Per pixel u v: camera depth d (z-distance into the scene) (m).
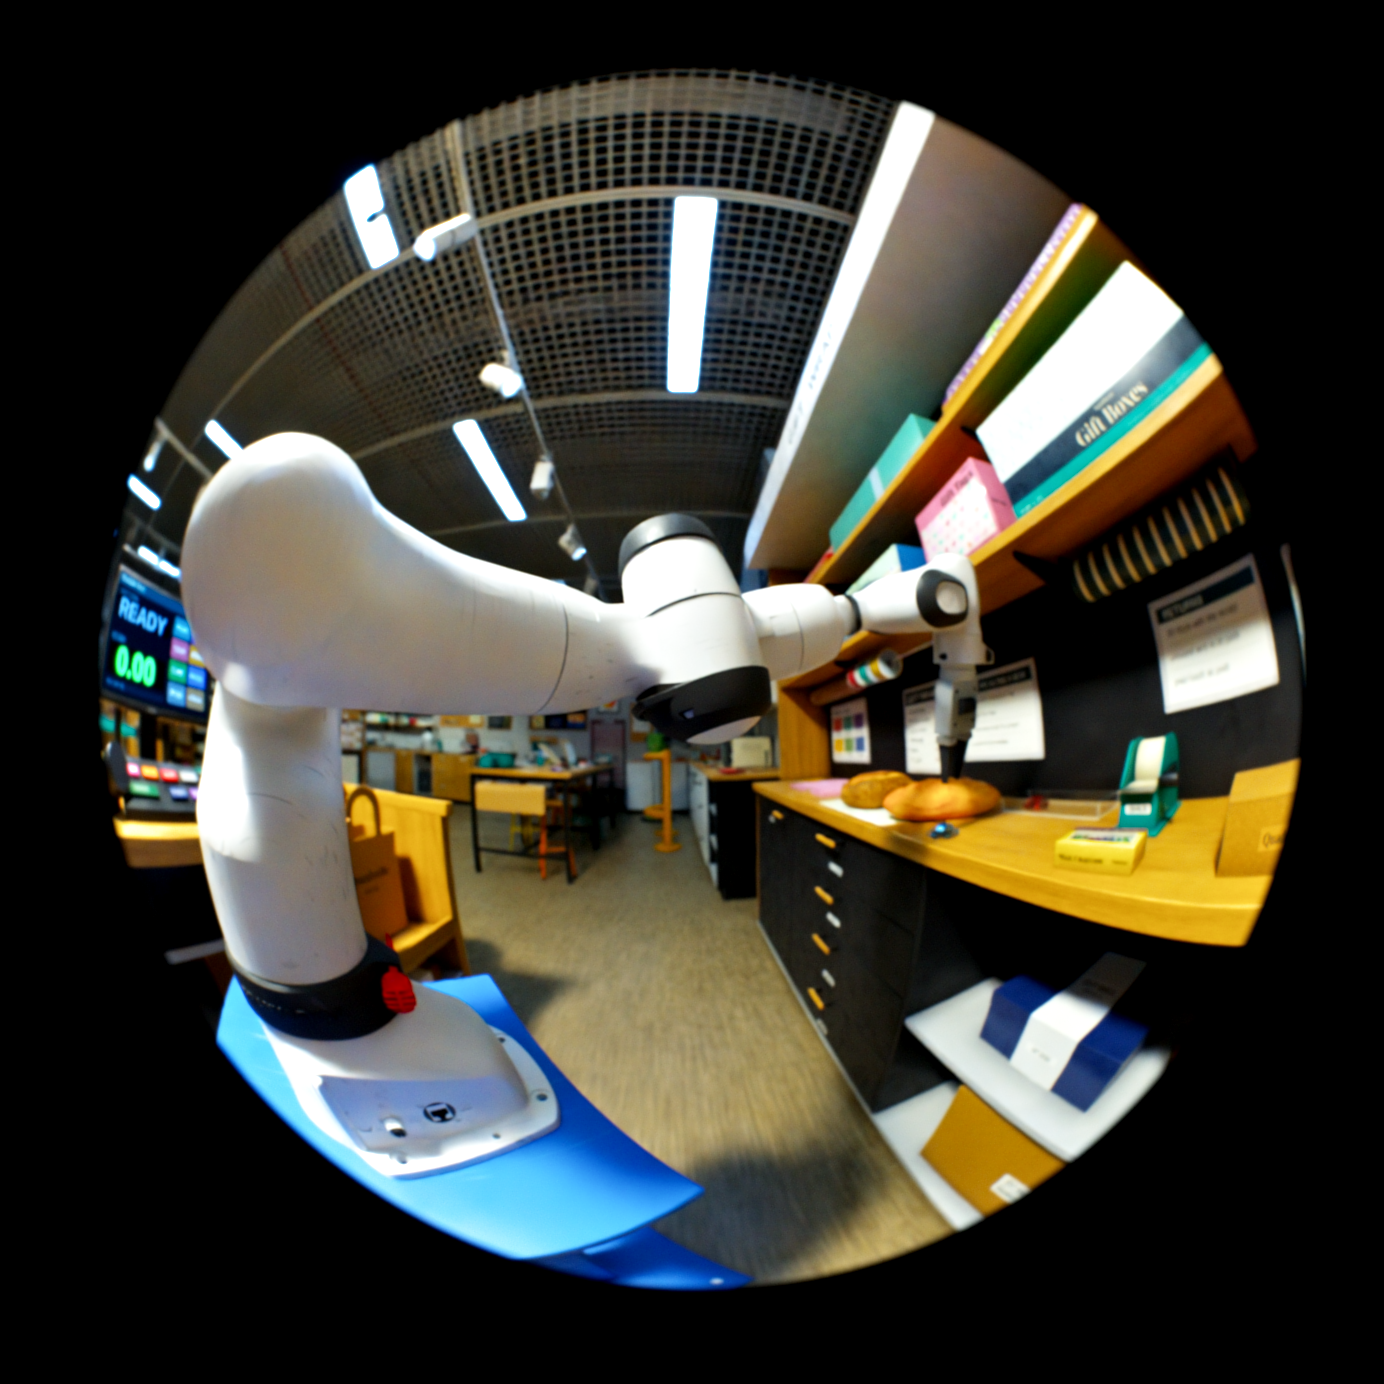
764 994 1.200
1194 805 0.170
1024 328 0.263
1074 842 0.257
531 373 1.885
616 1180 0.065
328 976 0.073
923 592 0.457
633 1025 0.992
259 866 0.063
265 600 0.056
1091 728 0.481
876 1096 0.418
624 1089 0.639
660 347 2.345
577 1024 0.954
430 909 0.765
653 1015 1.066
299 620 0.071
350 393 1.365
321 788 0.127
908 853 0.565
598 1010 1.066
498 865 2.772
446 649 0.172
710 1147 0.410
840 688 1.568
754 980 1.319
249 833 0.065
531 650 0.228
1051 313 0.196
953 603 0.456
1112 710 0.426
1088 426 0.244
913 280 0.439
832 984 0.803
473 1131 0.071
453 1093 0.083
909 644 1.150
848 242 0.924
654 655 0.297
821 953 0.917
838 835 0.912
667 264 1.536
